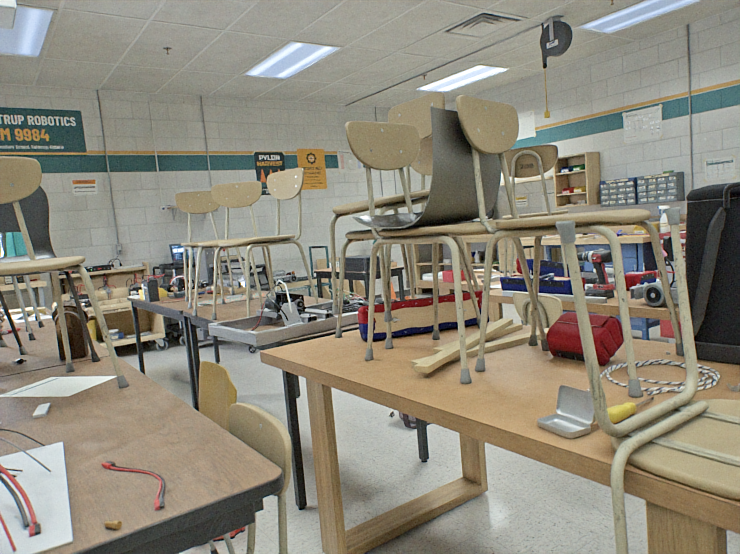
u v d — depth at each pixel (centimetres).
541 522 214.6
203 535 99.0
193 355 357.7
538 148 303.5
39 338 295.2
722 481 84.8
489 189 180.1
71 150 606.9
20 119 579.7
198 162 686.2
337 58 580.5
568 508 222.8
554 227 143.3
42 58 504.4
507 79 740.7
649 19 543.1
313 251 782.0
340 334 227.5
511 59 644.5
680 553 95.3
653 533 98.8
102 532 89.6
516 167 310.0
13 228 239.8
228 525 101.6
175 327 636.0
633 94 626.9
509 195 176.3
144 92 646.2
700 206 149.3
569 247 95.0
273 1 423.3
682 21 562.7
